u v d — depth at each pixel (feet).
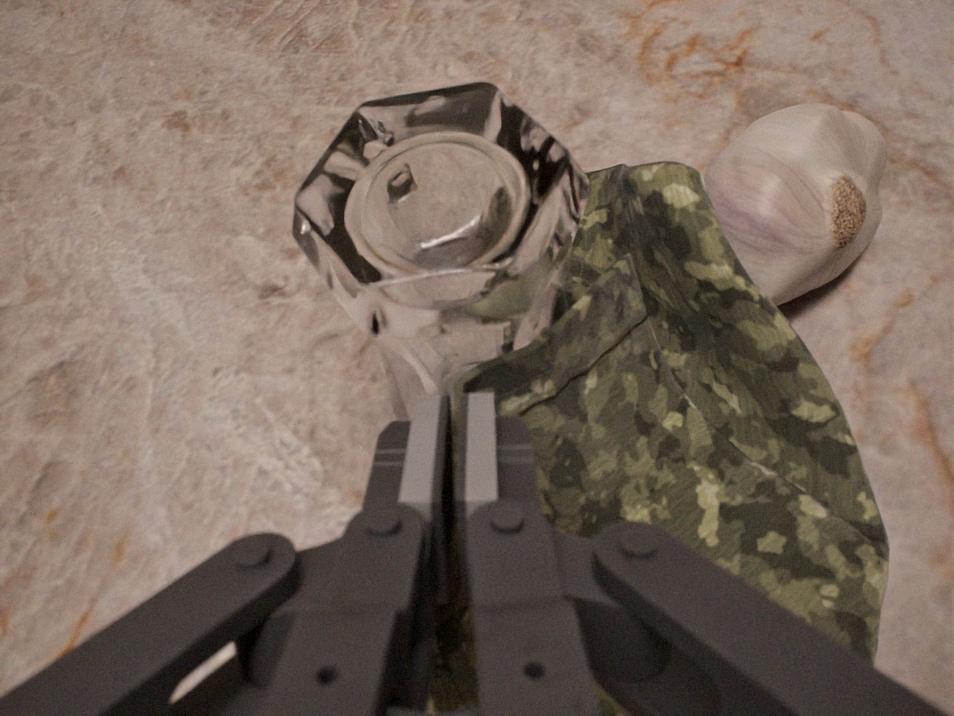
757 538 0.635
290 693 0.255
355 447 0.795
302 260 0.932
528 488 0.404
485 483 0.389
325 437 0.806
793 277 0.681
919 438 0.709
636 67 1.009
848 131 0.700
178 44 1.190
